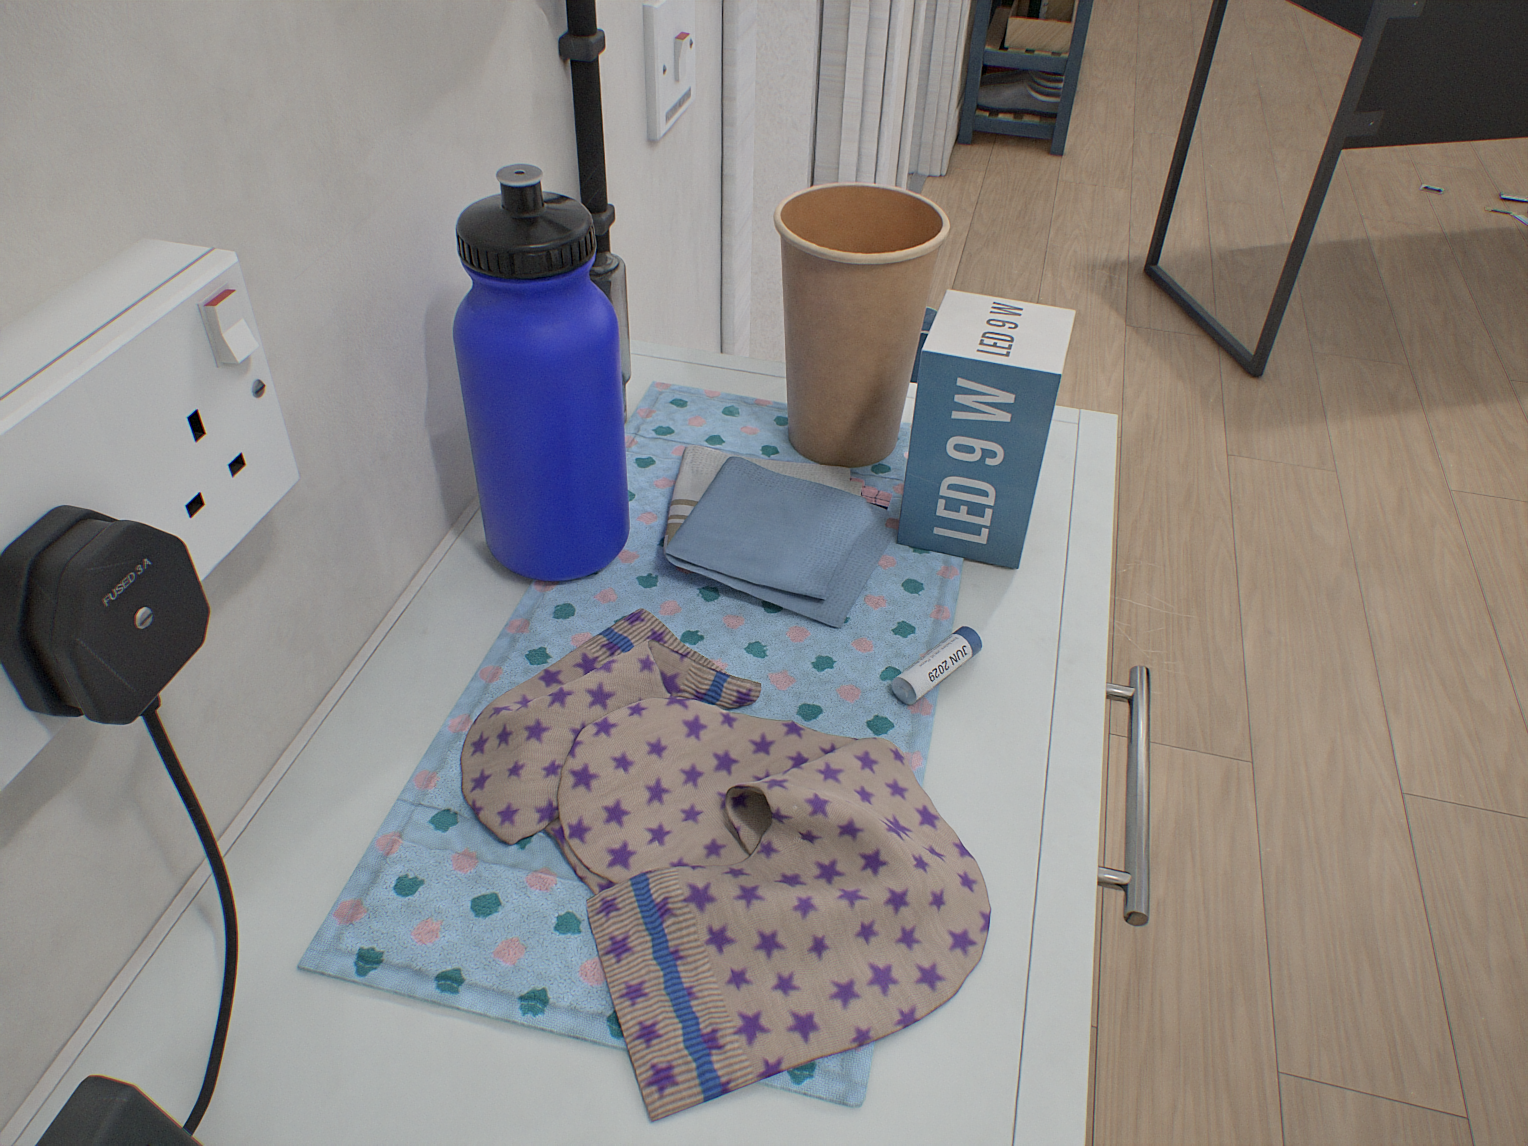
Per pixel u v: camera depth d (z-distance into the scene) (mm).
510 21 577
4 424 287
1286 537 1958
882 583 586
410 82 498
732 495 612
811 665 541
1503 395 2324
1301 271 2722
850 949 423
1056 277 2665
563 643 548
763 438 681
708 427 689
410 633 553
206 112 382
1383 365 2402
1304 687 1692
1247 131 3411
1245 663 1726
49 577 290
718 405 707
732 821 460
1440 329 2526
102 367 313
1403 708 1665
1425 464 2133
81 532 299
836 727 513
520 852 459
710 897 427
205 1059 394
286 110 421
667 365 745
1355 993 1325
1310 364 2397
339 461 498
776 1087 392
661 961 419
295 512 473
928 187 3037
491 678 529
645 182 816
